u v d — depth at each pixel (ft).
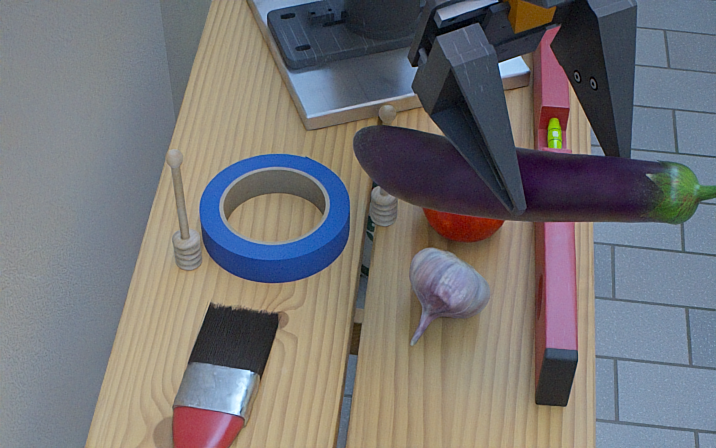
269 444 2.746
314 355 2.879
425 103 2.235
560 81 3.127
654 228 5.708
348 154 3.253
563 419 2.739
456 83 2.127
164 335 2.938
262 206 3.160
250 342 2.843
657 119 6.135
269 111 3.366
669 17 6.611
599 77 2.145
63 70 2.960
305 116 3.274
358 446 2.730
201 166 3.257
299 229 3.107
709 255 5.598
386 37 3.376
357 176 3.204
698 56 6.411
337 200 3.042
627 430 5.077
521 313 2.916
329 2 3.495
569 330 2.663
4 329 2.746
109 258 3.575
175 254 3.024
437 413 2.768
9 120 2.630
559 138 3.041
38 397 3.042
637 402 5.154
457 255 3.030
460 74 2.043
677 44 6.474
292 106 3.373
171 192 3.208
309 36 3.409
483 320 2.910
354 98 3.298
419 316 2.927
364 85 3.326
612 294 5.493
